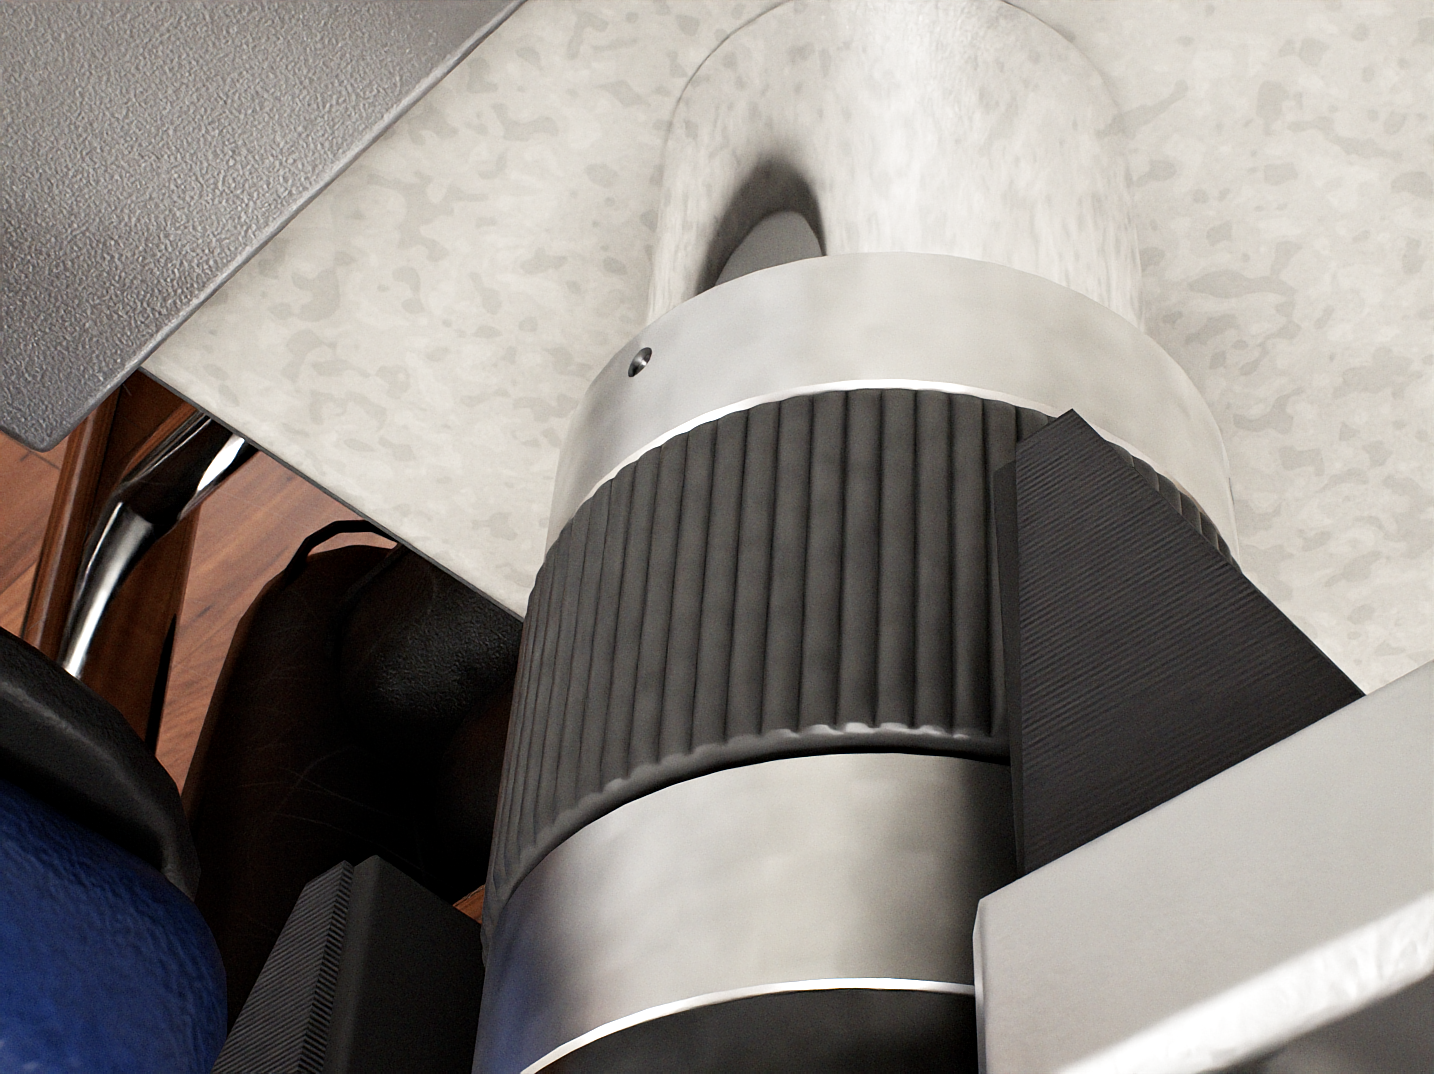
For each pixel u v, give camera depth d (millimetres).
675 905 113
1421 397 190
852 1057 105
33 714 199
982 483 128
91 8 159
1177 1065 85
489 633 643
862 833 113
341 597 704
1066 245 152
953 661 120
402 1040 135
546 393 195
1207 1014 85
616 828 119
